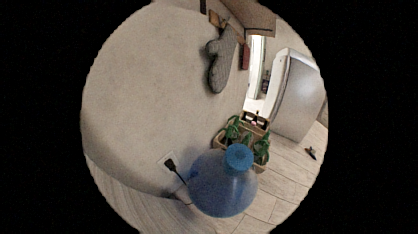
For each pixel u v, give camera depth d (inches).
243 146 6.05
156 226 2.03
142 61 4.29
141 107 5.83
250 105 55.48
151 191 9.63
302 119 18.65
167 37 4.63
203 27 6.34
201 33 6.70
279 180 14.71
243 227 7.42
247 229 6.63
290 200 7.76
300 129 20.48
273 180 15.50
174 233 2.37
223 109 19.34
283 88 21.08
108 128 3.65
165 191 13.05
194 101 10.93
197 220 8.51
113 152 4.24
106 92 2.89
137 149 6.52
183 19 4.33
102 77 2.20
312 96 12.11
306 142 21.85
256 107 53.14
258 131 22.19
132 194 3.05
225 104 19.22
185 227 4.24
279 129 28.50
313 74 8.41
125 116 4.82
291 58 12.91
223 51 8.57
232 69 15.76
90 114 2.00
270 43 55.29
